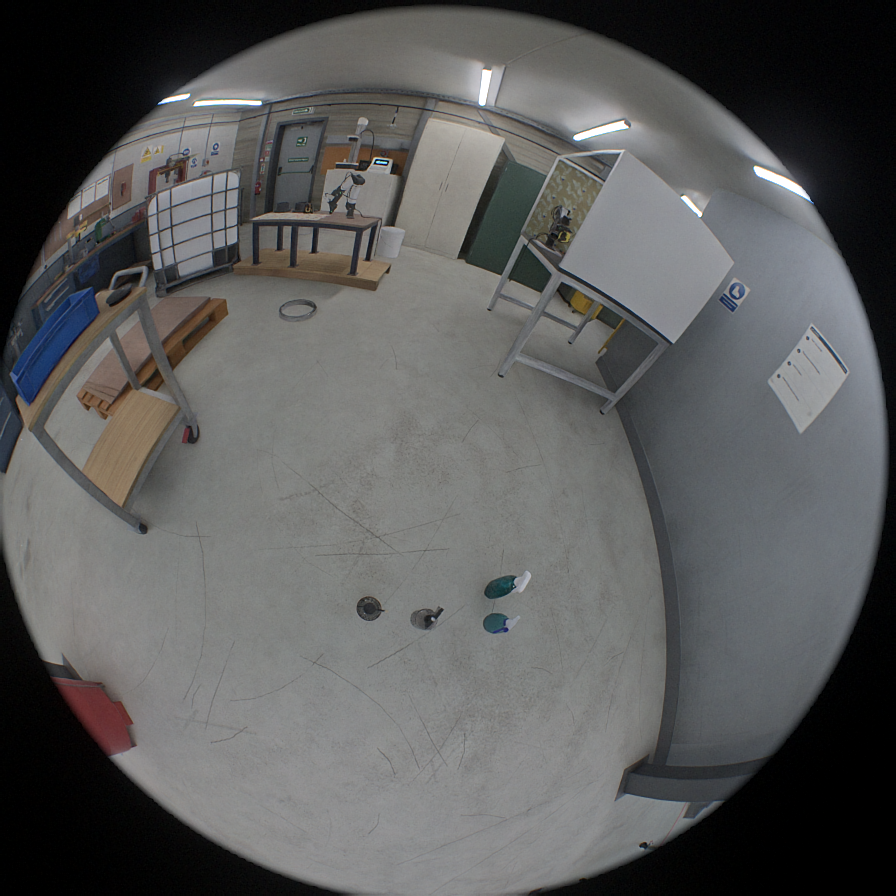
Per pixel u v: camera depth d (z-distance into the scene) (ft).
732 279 3.035
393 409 4.878
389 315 6.592
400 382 5.305
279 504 3.383
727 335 3.573
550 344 8.460
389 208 9.409
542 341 8.374
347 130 6.321
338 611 2.904
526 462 5.120
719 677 1.953
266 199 8.971
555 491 4.946
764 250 1.650
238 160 6.121
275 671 2.208
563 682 2.978
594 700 2.827
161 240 3.360
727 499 3.442
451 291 8.554
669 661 3.302
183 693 1.427
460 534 3.960
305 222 5.297
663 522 5.009
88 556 1.500
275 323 5.323
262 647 2.319
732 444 3.512
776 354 2.243
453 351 6.414
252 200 8.649
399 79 3.197
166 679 1.402
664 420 5.626
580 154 2.937
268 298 5.820
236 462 3.457
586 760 2.090
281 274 6.509
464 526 4.049
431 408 5.155
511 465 4.967
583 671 3.124
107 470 1.818
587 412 6.833
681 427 5.035
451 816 1.361
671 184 4.282
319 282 6.821
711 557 3.465
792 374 1.882
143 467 2.173
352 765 1.725
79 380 2.469
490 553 3.920
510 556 3.978
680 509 4.645
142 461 2.161
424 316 7.016
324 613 2.834
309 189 9.354
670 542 4.671
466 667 2.903
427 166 7.317
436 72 2.539
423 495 4.138
